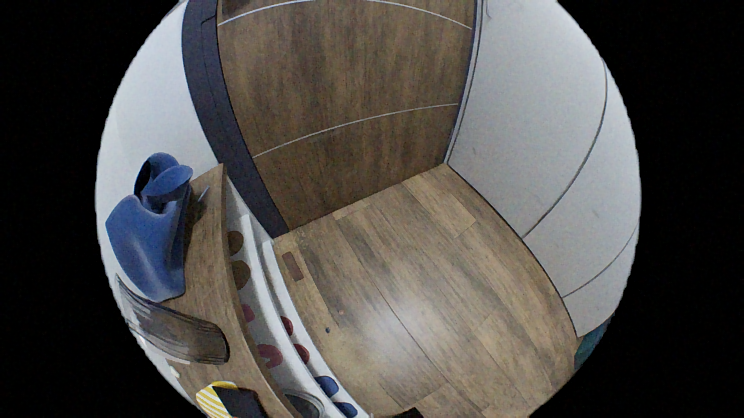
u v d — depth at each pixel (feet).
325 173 2.235
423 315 1.880
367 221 2.764
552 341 1.036
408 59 1.618
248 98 1.155
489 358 1.317
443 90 2.195
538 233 2.069
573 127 1.036
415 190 3.167
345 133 1.979
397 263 2.346
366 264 2.337
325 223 2.727
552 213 1.751
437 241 2.546
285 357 0.950
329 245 2.501
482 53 1.739
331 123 1.798
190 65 0.591
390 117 2.130
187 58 0.520
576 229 1.323
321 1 0.798
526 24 0.754
